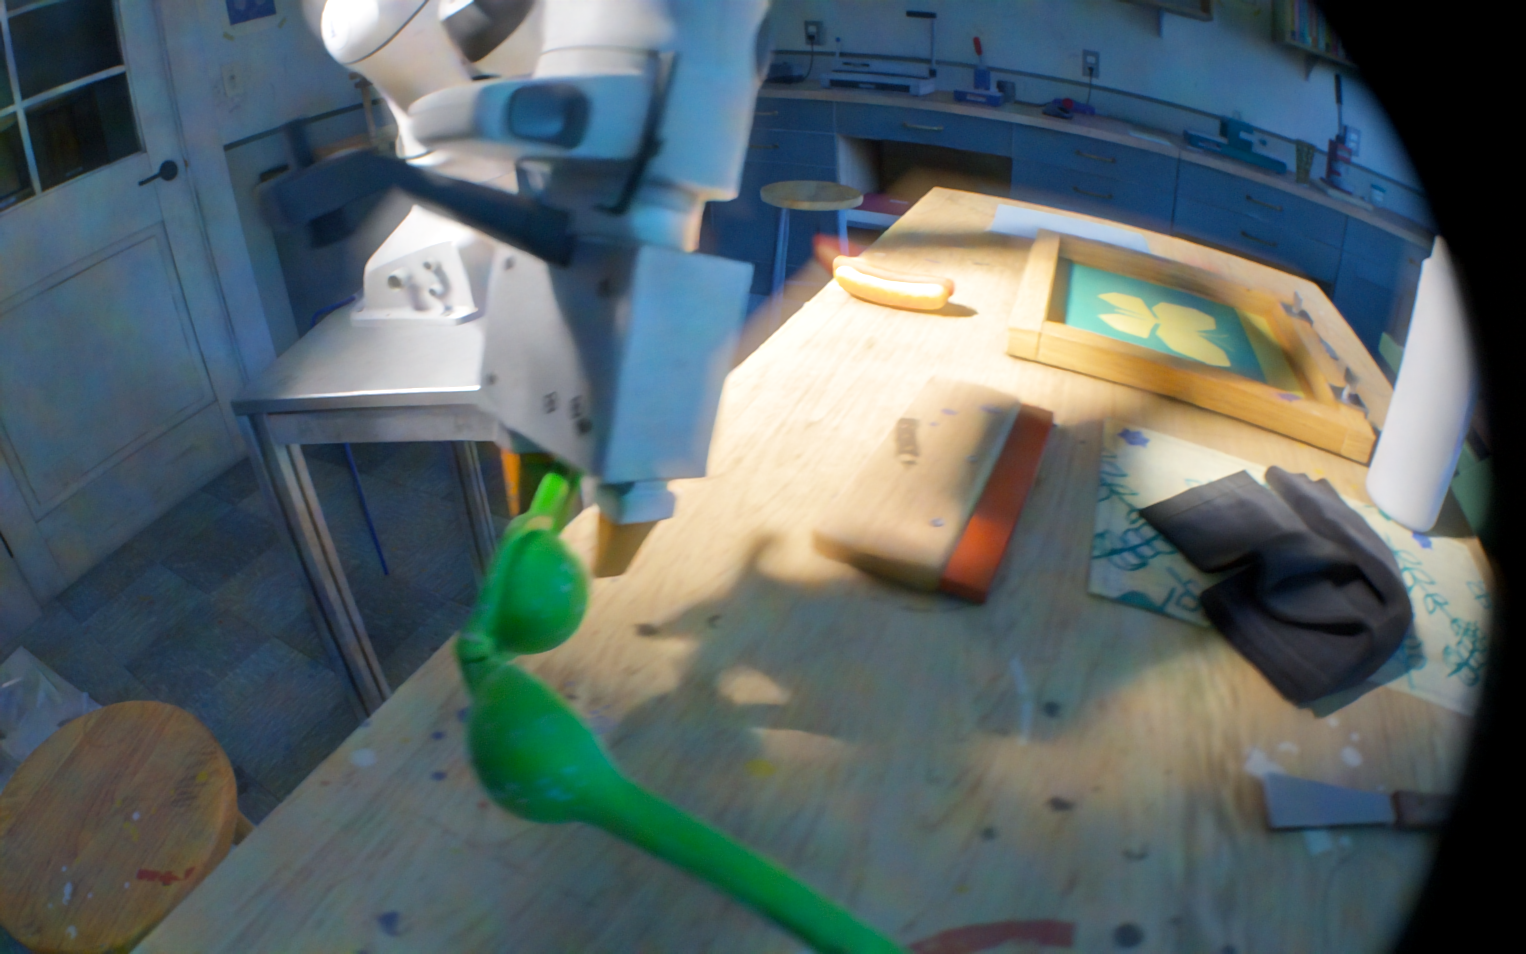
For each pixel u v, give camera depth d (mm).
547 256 280
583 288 282
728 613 413
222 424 2311
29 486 1770
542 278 304
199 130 1867
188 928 278
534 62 316
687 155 258
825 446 536
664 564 451
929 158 2863
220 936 276
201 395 2214
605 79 237
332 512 2107
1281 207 1637
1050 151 2074
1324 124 1701
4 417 1646
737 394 609
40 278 1622
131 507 2088
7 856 557
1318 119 1709
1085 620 374
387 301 824
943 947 249
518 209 265
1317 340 589
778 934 267
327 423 710
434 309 809
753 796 320
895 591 412
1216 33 1808
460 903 290
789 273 2917
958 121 2200
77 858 563
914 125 2263
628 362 269
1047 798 293
